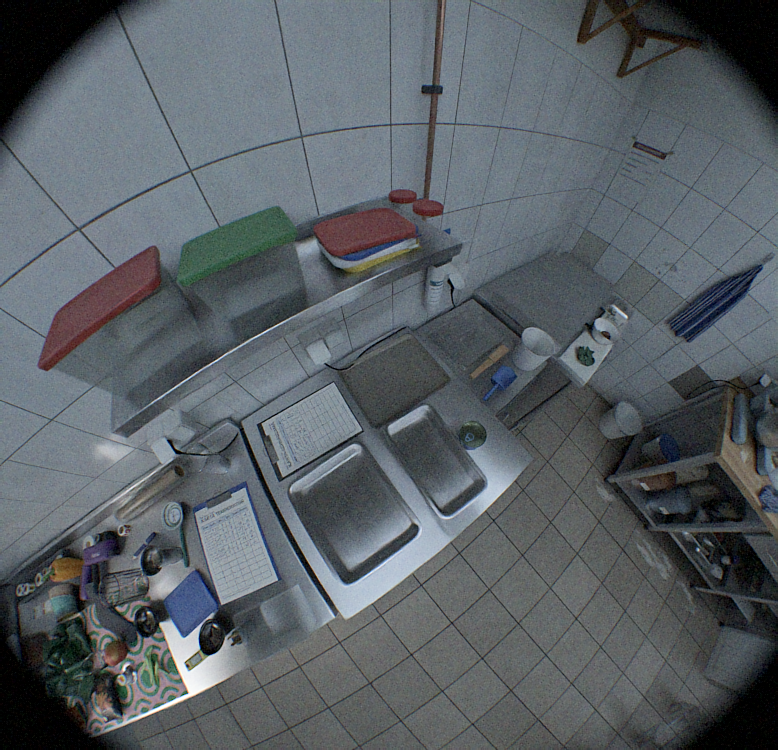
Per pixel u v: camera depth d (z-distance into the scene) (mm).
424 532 587
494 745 631
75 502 428
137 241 255
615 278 1231
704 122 431
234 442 699
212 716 648
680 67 361
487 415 759
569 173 811
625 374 1487
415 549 565
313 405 768
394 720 740
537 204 872
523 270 1231
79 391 311
